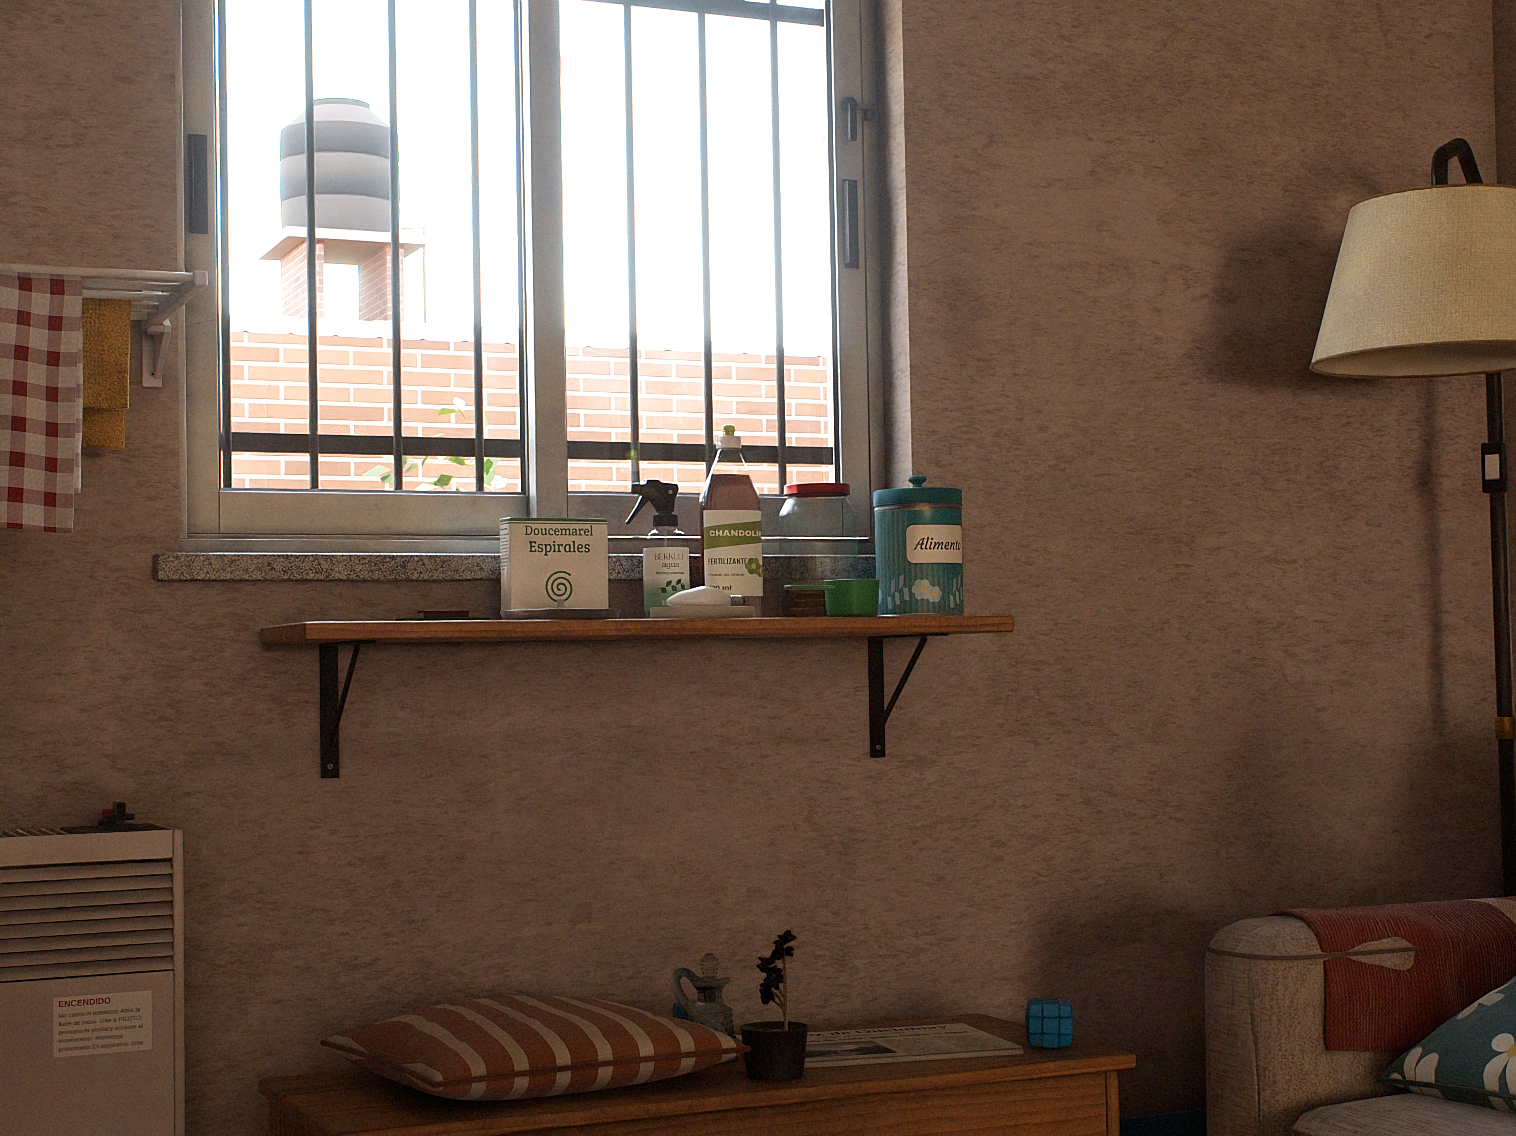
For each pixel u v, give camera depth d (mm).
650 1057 2425
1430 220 2827
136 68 2654
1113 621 3157
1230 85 3280
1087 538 3147
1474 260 2800
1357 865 3305
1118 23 3207
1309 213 3326
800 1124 2477
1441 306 2790
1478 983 2630
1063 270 3152
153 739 2625
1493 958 2643
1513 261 2809
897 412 3078
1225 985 2602
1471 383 3432
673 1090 2449
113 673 2610
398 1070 2403
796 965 2938
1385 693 3340
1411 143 3407
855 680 2992
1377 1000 2577
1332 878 3286
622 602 2865
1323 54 3349
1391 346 2802
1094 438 3159
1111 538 3163
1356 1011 2559
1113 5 3205
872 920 2985
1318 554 3304
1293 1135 2475
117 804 2489
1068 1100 2614
